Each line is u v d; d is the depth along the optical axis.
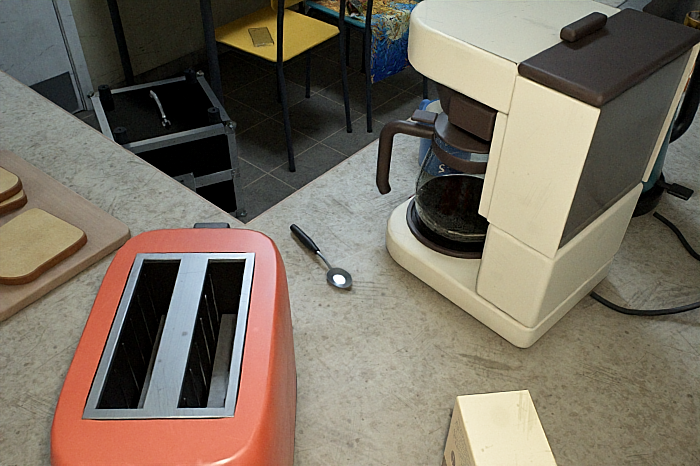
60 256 0.786
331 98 2.971
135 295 0.529
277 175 2.504
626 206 0.703
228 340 0.573
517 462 0.432
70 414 0.437
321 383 0.681
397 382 0.684
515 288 0.669
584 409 0.662
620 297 0.785
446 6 0.642
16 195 0.869
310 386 0.678
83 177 0.952
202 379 0.527
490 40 0.583
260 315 0.508
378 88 3.052
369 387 0.678
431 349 0.718
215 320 0.586
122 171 0.965
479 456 0.434
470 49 0.574
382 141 0.780
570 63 0.542
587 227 0.653
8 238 0.803
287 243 0.849
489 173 0.626
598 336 0.737
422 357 0.710
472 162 0.707
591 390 0.680
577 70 0.532
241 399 0.448
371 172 0.974
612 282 0.804
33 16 2.494
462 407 0.464
